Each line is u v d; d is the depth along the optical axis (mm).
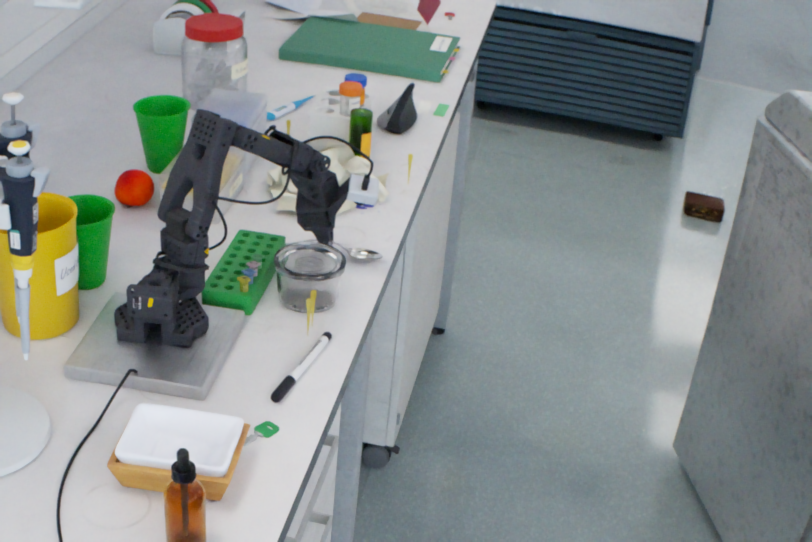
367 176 1380
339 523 1905
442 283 2883
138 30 2208
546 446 2660
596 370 2884
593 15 3601
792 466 2051
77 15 2144
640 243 3379
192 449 1208
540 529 2457
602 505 2512
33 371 1347
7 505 1179
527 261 3276
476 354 2927
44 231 1396
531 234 3396
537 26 3748
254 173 1719
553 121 4040
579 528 2459
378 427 2490
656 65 3659
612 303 3121
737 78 4528
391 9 2306
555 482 2568
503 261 3273
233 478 1208
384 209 1637
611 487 2556
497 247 3332
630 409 2767
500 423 2721
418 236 2204
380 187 1647
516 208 3517
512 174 3696
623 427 2715
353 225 1601
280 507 1176
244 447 1245
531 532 2450
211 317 1396
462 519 2480
